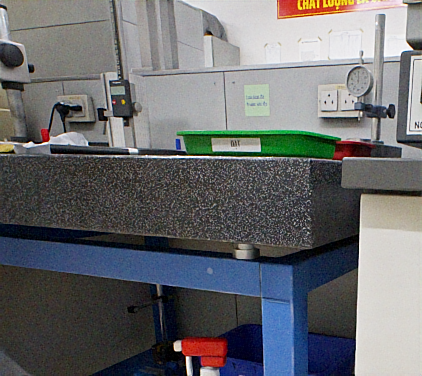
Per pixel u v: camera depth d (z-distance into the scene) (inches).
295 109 48.37
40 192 26.20
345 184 19.00
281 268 24.38
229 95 50.50
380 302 21.02
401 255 20.04
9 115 58.12
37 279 46.24
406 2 21.16
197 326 61.52
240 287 25.78
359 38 160.29
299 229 21.22
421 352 21.03
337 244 31.65
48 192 25.99
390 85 44.44
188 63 70.42
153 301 50.45
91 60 61.60
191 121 53.04
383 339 21.51
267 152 22.14
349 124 46.87
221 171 21.76
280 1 165.90
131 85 41.77
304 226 21.08
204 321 60.85
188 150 23.74
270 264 24.57
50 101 59.28
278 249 53.88
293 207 21.00
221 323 59.96
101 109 43.35
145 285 59.71
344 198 24.30
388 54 158.38
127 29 59.60
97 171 24.34
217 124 52.00
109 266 28.77
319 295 53.74
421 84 22.07
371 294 21.06
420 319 20.58
